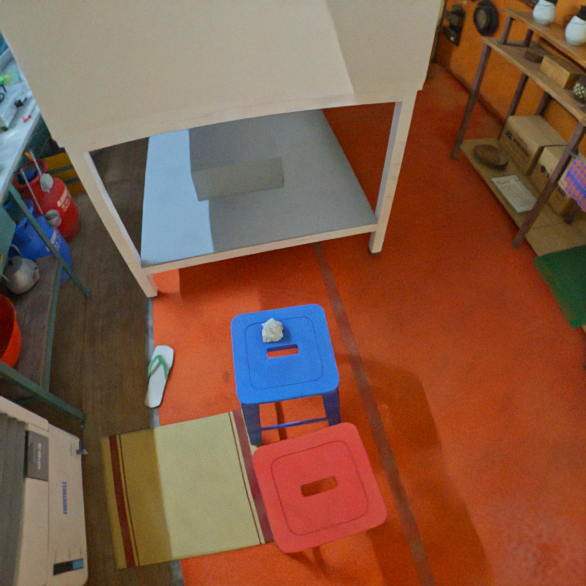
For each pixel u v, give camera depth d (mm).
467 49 2646
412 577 1014
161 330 1533
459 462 1250
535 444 1275
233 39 836
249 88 961
